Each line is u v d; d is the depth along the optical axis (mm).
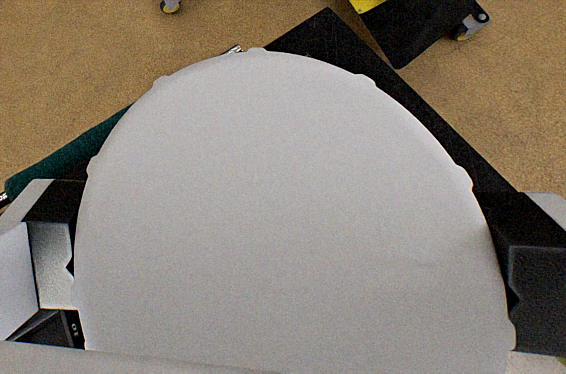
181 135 85
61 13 1734
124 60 1530
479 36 1233
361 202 73
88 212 80
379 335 64
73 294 75
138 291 73
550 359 296
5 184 579
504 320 63
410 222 71
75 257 78
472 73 1186
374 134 79
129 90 1460
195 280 72
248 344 66
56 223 80
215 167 80
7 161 1448
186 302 71
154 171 82
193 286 72
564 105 1087
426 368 62
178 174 81
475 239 68
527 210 71
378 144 78
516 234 66
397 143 77
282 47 475
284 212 75
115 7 1671
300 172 78
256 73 88
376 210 73
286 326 67
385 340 64
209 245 74
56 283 81
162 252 75
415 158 75
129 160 84
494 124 1108
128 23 1612
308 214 74
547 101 1102
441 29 1166
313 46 466
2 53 1710
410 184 74
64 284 81
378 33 1220
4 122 1534
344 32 464
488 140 1093
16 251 79
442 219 70
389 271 68
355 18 1368
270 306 68
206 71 90
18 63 1659
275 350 66
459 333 63
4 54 1704
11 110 1553
